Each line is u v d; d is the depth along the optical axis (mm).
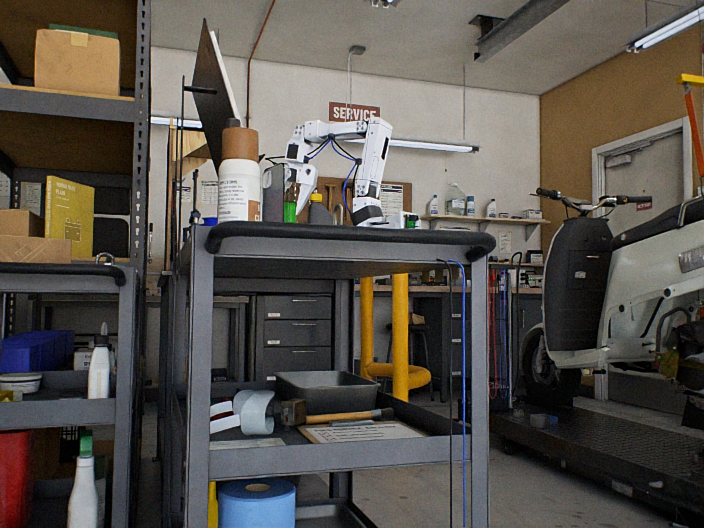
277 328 4439
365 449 948
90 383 1311
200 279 883
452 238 911
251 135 956
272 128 5086
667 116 4410
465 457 998
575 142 5364
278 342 4434
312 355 4506
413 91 5489
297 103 5161
